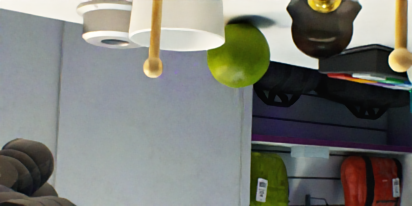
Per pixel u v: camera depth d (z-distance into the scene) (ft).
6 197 0.326
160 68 1.119
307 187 7.484
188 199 5.469
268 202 6.451
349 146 6.933
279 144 6.552
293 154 6.922
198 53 5.641
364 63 2.402
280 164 6.705
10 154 0.472
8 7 1.984
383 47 2.356
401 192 8.309
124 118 5.097
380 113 7.776
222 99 5.793
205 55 5.692
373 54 2.369
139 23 1.574
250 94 5.993
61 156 4.719
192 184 5.508
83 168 4.831
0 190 0.337
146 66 1.116
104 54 5.012
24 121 4.613
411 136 8.255
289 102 6.822
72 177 4.767
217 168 5.704
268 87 6.528
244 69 1.960
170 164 5.367
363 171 7.488
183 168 5.454
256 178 6.376
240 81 2.000
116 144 5.034
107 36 1.882
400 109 8.444
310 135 7.575
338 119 7.937
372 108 8.416
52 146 4.745
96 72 4.955
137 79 5.201
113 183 4.994
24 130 4.609
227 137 5.805
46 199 0.338
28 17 4.682
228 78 1.998
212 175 5.661
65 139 4.748
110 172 4.983
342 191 7.903
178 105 5.460
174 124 5.420
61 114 4.739
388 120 8.597
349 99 7.353
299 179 7.402
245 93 5.952
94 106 4.925
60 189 4.697
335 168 7.841
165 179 5.324
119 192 5.025
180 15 1.533
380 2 1.770
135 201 5.117
